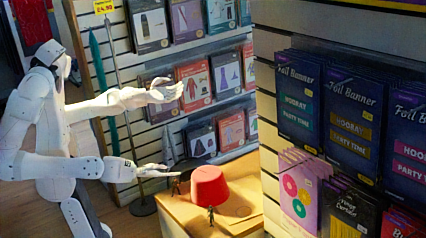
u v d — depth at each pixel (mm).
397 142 896
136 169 1697
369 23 955
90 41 2650
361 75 951
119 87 2855
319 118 1109
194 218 1723
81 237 1970
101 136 3044
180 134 3400
